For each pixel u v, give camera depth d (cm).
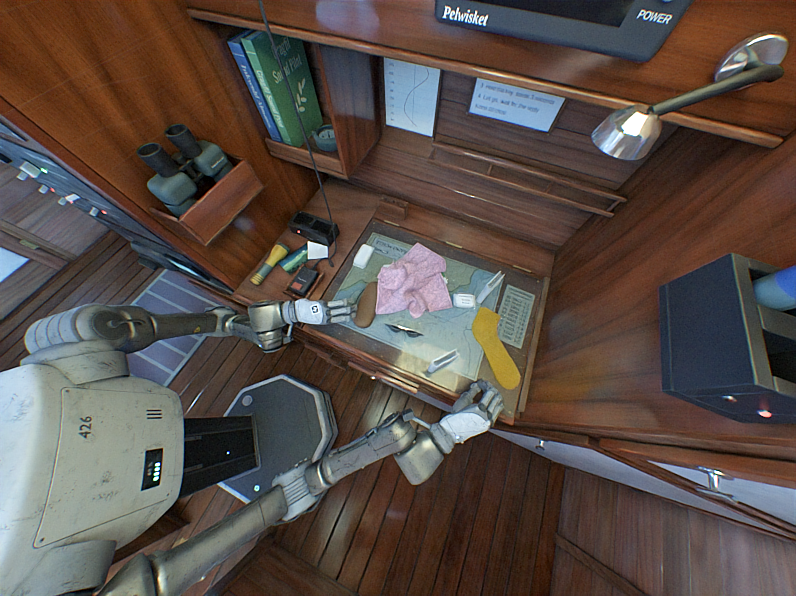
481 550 117.5
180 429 55.9
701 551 76.8
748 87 27.4
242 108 61.9
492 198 82.3
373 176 95.6
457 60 36.3
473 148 70.9
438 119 68.1
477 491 127.6
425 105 65.9
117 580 35.1
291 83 63.6
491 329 75.8
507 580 113.3
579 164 63.1
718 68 26.6
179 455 53.5
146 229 56.0
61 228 175.5
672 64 28.4
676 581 79.0
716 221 34.1
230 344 160.2
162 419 52.4
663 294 29.1
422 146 76.8
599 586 96.9
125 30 39.6
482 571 114.2
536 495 127.0
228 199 58.4
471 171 66.9
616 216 59.5
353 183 103.5
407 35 36.2
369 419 141.9
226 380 150.4
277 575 100.2
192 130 53.8
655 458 35.6
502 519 122.7
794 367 20.2
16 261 162.6
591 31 27.5
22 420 33.5
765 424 22.0
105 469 39.5
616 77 31.1
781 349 21.0
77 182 45.3
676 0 23.6
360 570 114.0
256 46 52.2
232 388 148.4
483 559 116.0
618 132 21.4
